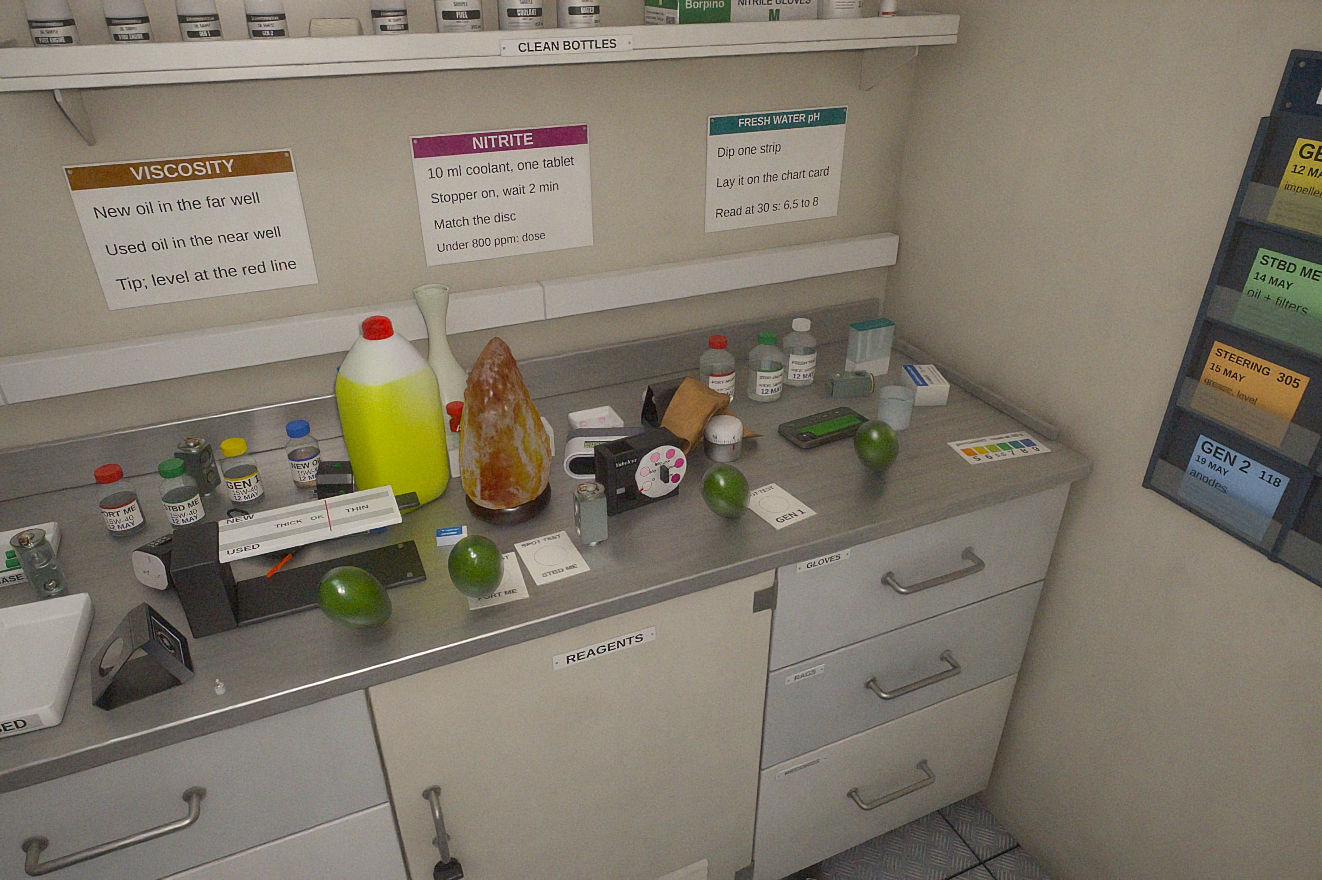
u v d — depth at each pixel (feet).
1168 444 4.217
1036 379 4.963
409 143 4.365
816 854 5.465
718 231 5.313
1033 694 5.514
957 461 4.629
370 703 3.569
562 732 4.017
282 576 3.746
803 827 5.255
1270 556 3.818
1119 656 4.818
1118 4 4.044
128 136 3.875
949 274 5.441
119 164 3.899
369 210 4.433
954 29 4.699
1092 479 4.741
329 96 4.126
